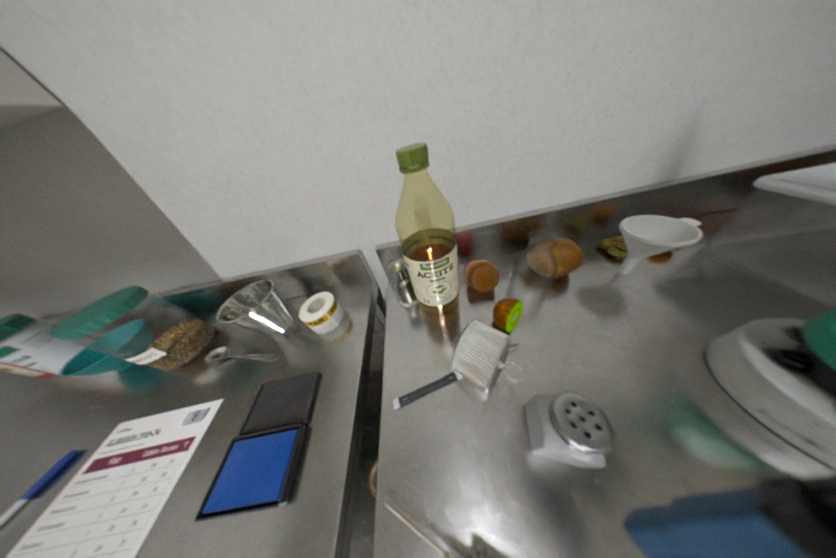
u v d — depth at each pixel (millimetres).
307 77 241
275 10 205
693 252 343
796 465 165
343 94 254
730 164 356
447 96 262
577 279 352
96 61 220
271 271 429
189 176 307
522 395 242
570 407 157
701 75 266
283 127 273
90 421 348
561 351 269
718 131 316
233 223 367
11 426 378
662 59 252
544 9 217
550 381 246
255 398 305
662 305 287
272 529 202
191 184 315
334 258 414
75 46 212
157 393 362
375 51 230
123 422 332
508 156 320
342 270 438
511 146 310
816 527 53
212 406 318
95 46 213
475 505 186
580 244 417
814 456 165
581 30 230
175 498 239
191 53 221
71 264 404
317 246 416
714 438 185
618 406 216
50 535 237
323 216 370
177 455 274
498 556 163
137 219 349
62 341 430
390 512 194
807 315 241
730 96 285
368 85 250
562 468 191
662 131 310
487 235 399
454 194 358
